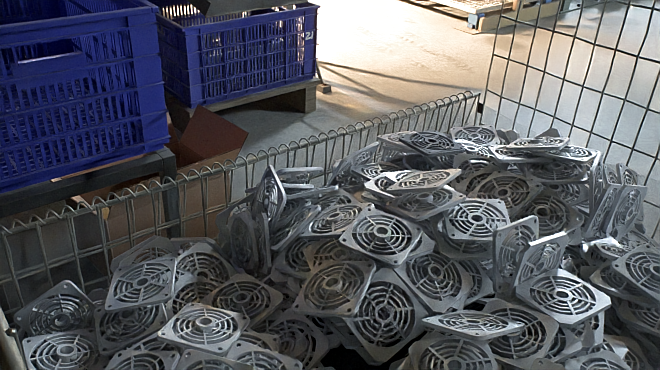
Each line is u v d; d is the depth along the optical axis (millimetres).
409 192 1035
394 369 844
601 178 1157
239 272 1083
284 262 999
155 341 871
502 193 1123
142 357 836
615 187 1089
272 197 1070
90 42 1124
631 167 2294
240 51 2284
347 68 3102
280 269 989
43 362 866
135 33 1171
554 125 2595
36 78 1083
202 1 2046
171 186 1100
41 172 1162
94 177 1209
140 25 1162
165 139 1303
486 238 947
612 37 3748
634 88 3009
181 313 905
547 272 968
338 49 3358
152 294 940
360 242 928
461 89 2914
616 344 888
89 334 934
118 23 1142
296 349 894
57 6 1615
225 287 1004
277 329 931
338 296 872
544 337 858
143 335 899
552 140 1210
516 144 1234
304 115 2582
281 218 1113
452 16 4036
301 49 2584
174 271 977
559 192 1130
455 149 1242
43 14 1602
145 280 978
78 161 1200
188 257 1144
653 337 963
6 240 972
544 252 1029
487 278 967
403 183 1083
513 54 3399
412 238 940
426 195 1034
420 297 892
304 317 927
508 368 856
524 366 808
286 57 2423
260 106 2646
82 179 1200
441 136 1300
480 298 940
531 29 3839
